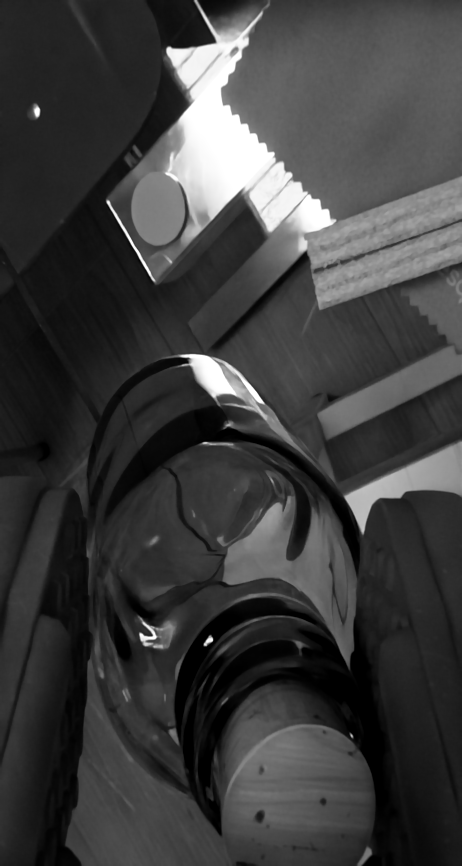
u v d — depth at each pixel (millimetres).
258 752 82
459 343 374
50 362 1212
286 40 370
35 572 83
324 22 365
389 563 88
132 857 1309
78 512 101
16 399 1232
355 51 365
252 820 83
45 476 1241
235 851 84
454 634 78
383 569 90
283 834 84
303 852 85
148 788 1284
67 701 95
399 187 369
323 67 368
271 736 82
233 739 87
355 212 375
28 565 84
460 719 71
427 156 365
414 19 358
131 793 1292
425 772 67
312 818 84
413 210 345
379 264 351
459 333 373
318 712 85
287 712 84
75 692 99
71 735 99
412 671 75
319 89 370
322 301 358
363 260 352
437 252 346
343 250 353
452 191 341
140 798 1290
